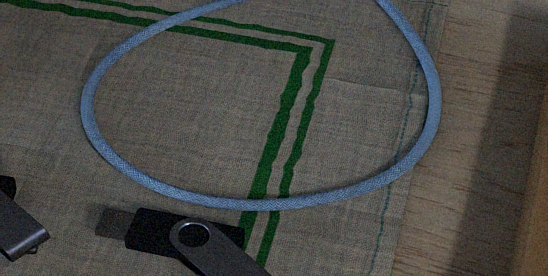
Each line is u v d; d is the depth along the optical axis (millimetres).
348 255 359
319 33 431
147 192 375
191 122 398
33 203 371
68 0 441
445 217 371
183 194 369
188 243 349
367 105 405
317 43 427
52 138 391
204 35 428
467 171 385
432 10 442
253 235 364
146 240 351
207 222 355
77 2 440
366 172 383
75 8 438
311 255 359
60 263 355
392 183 380
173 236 351
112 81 411
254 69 417
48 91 407
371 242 363
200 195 369
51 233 363
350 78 414
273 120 399
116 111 401
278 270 354
